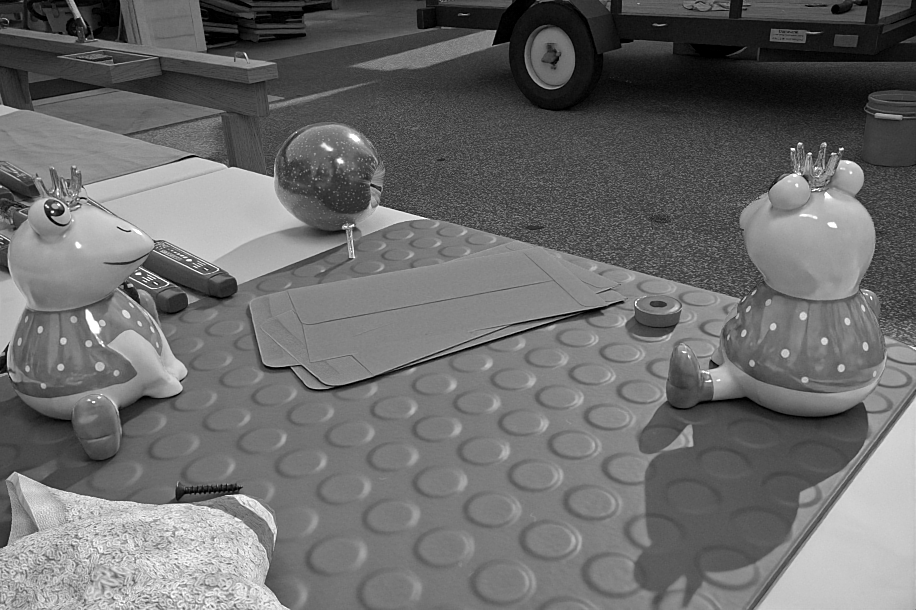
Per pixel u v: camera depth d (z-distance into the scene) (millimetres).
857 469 329
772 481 320
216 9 6791
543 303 461
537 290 477
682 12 3912
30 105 3160
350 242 539
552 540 295
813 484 317
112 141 879
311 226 594
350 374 403
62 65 2362
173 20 5425
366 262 538
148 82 2415
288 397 391
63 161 817
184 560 237
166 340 409
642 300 450
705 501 311
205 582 218
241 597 218
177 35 5466
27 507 295
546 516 307
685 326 438
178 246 592
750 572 277
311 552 295
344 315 460
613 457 338
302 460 345
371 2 9799
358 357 418
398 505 316
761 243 343
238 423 373
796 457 333
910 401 373
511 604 269
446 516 309
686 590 271
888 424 351
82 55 2409
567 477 327
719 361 397
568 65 4129
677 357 356
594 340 429
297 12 7182
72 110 4794
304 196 565
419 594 275
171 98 2361
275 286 510
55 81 5676
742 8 3870
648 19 3907
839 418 356
